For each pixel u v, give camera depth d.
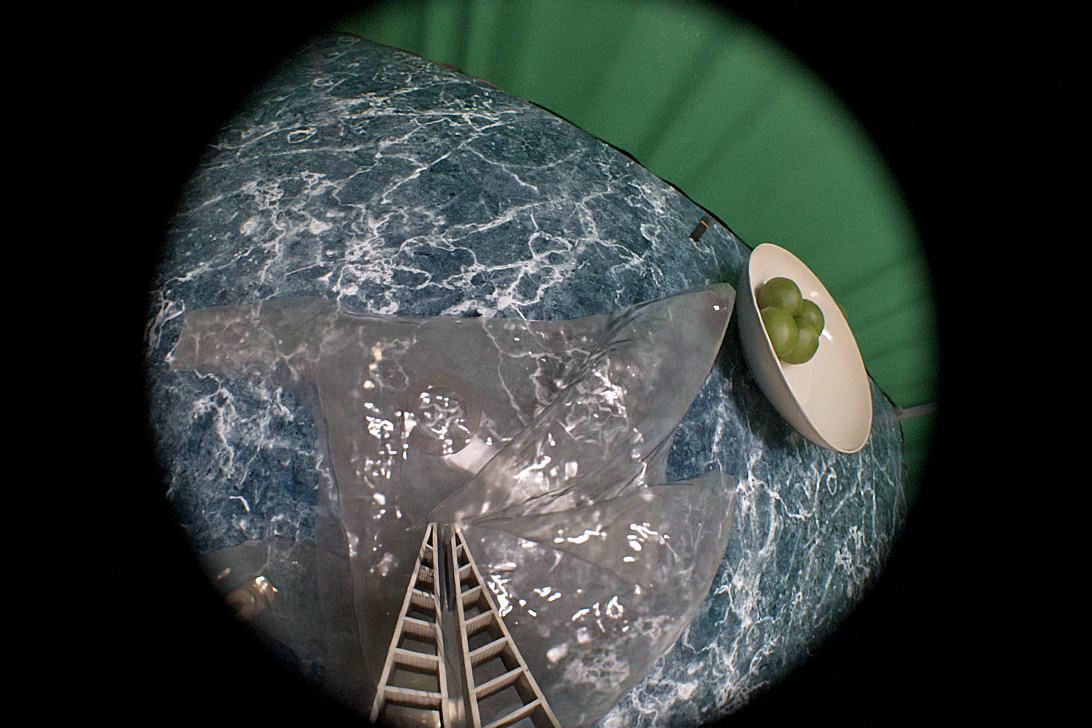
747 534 0.246
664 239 0.373
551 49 0.347
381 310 0.222
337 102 0.304
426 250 0.255
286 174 0.240
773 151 0.328
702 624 0.199
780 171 0.343
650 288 0.324
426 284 0.243
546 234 0.306
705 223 0.423
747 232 0.444
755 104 0.290
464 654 0.059
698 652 0.188
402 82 0.362
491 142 0.348
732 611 0.210
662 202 0.413
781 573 0.240
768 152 0.333
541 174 0.348
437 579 0.080
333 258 0.225
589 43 0.320
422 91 0.363
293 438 0.169
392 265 0.240
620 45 0.303
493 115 0.380
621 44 0.301
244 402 0.164
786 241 0.418
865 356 0.467
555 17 0.302
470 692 0.050
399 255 0.245
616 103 0.379
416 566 0.082
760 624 0.212
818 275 0.420
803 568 0.251
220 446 0.148
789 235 0.407
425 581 0.084
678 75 0.313
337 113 0.295
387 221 0.255
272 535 0.142
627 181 0.405
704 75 0.290
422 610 0.076
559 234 0.312
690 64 0.292
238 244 0.199
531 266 0.283
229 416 0.157
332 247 0.228
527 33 0.330
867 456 0.375
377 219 0.252
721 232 0.442
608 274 0.311
